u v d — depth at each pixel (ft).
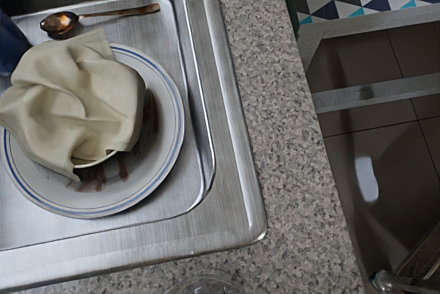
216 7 1.398
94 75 1.719
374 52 4.637
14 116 1.683
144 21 2.039
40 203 1.691
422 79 3.727
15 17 2.053
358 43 4.673
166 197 1.772
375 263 3.950
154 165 1.746
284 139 1.267
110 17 2.048
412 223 4.060
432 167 4.229
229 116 1.281
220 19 1.385
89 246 1.168
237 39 1.375
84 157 1.729
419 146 4.298
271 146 1.261
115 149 1.591
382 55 4.624
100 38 1.983
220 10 1.399
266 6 1.413
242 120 1.275
